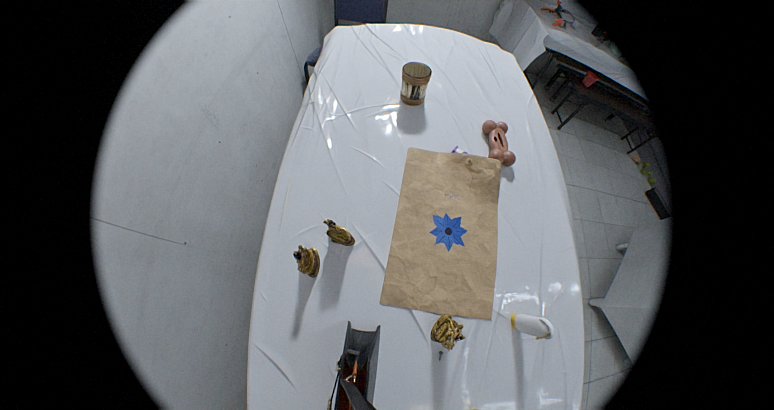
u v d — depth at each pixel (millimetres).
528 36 1020
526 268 412
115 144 275
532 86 1362
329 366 347
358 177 474
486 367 347
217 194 657
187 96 448
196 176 548
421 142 510
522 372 340
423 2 1358
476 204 456
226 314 722
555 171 483
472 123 538
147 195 382
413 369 349
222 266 707
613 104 1114
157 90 348
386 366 350
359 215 445
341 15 1023
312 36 1172
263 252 419
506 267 413
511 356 353
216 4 418
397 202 456
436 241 427
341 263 412
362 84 579
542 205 458
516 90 601
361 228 436
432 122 533
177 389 422
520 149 514
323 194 459
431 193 462
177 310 481
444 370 348
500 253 423
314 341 362
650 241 853
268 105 891
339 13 1015
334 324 374
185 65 406
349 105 548
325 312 381
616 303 811
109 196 279
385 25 687
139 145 338
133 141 319
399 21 1557
